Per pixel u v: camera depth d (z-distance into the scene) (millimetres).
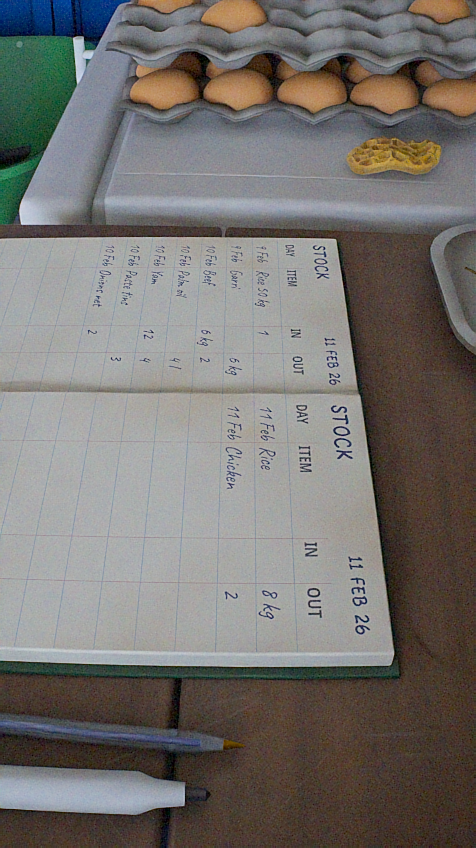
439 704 330
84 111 750
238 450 414
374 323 506
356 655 335
